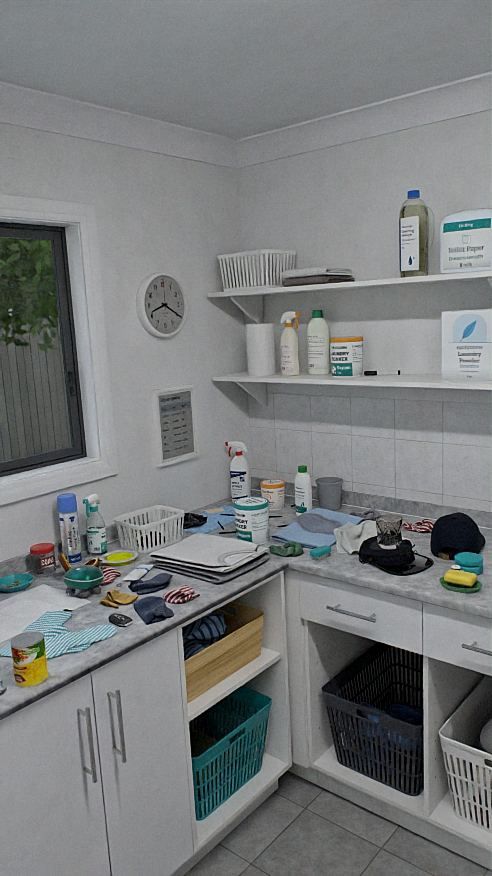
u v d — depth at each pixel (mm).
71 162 2300
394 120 2426
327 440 2871
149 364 2640
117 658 1740
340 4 1603
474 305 2374
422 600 1955
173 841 1958
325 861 2133
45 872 1618
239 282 2901
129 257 2523
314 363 2734
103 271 2437
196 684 2067
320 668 2396
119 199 2467
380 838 2214
